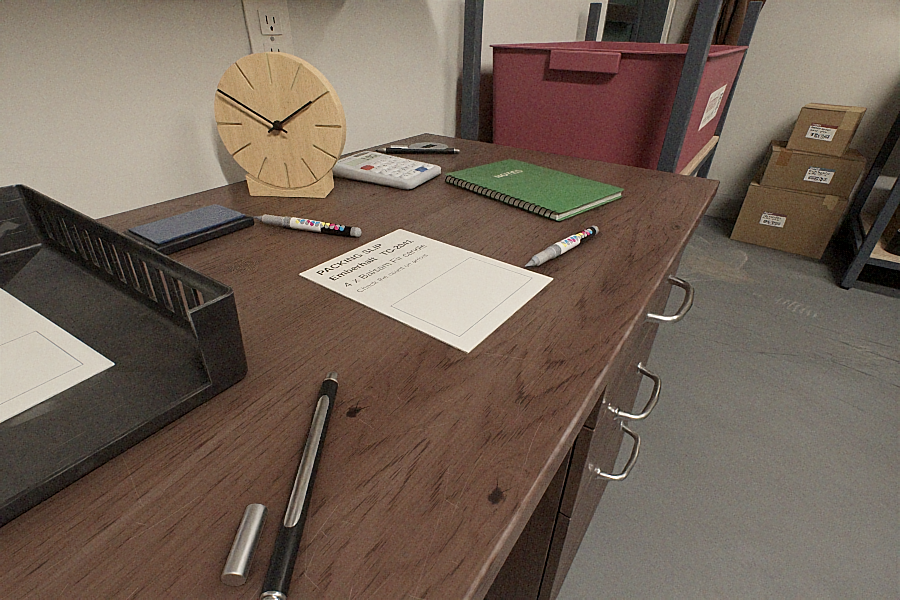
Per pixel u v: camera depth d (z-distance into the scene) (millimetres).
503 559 214
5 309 350
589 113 930
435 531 208
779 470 1142
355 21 745
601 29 1587
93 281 392
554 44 1226
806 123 2081
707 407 1328
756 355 1546
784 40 2207
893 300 1881
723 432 1247
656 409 1318
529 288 400
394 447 249
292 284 402
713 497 1072
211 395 275
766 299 1871
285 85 541
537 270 433
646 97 857
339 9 713
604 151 948
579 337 340
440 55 948
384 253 456
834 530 1006
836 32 2096
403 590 186
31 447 240
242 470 234
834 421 1289
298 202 586
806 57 2188
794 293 1918
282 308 368
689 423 1273
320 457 236
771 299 1872
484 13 1028
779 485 1104
